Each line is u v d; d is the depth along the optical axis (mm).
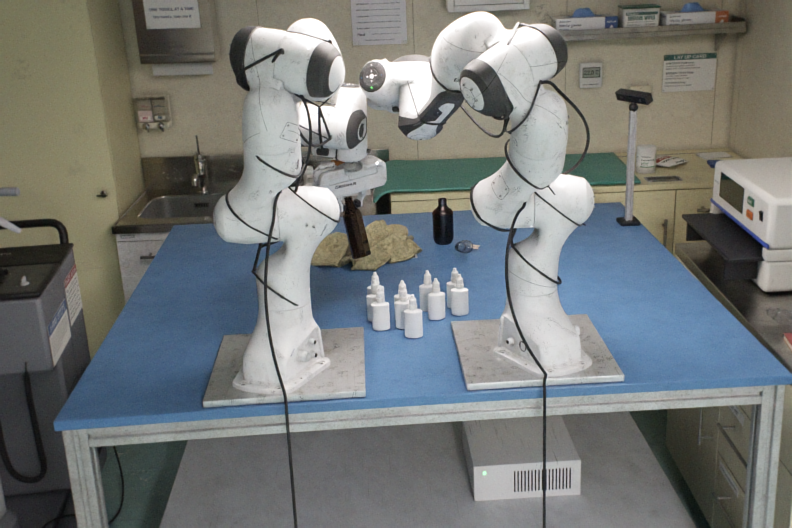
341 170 2279
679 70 3833
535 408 1953
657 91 3861
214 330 2270
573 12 3749
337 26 3739
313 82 1739
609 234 2855
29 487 2932
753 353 2053
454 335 2157
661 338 2139
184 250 2851
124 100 3689
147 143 3868
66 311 2914
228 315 2355
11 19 3313
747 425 2462
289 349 1940
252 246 2865
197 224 3101
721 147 3945
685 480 3035
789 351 2250
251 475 2894
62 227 3123
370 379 1993
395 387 1954
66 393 2862
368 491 2787
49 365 2720
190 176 3902
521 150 1786
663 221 3489
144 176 3896
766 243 2538
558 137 1755
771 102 3481
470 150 3917
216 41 3691
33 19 3315
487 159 3850
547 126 1726
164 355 2147
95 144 3461
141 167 3881
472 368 1991
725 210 2834
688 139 3930
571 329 1988
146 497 3230
